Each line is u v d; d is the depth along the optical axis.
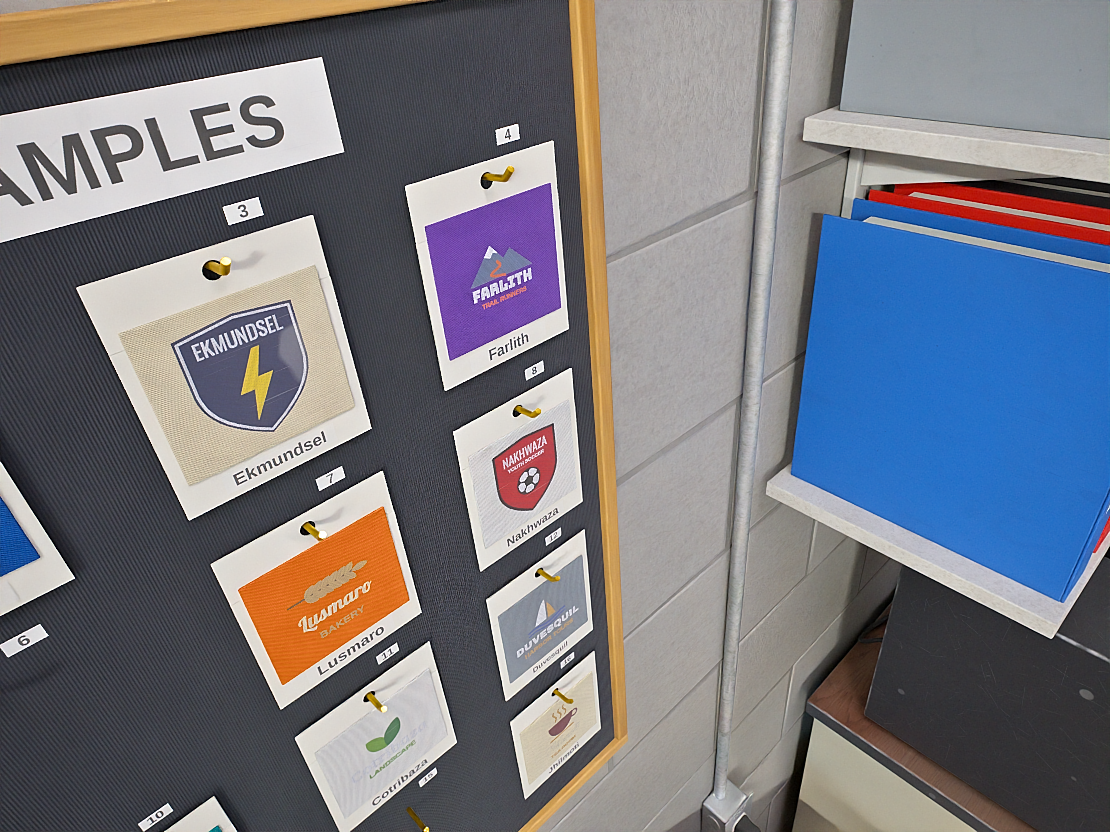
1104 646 0.825
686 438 0.678
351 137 0.339
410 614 0.477
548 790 0.716
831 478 0.766
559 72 0.407
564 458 0.526
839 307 0.671
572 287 0.478
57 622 0.328
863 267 0.636
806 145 0.631
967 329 0.593
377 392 0.402
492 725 0.605
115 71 0.269
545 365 0.487
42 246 0.273
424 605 0.493
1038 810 0.975
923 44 0.532
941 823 1.109
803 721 1.339
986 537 0.662
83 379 0.299
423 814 0.583
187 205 0.302
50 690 0.338
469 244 0.398
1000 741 0.972
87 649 0.343
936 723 1.044
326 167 0.336
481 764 0.615
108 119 0.272
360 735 0.484
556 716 0.657
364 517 0.419
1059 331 0.543
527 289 0.440
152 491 0.336
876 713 1.127
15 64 0.250
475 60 0.368
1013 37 0.490
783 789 1.424
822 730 1.226
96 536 0.326
